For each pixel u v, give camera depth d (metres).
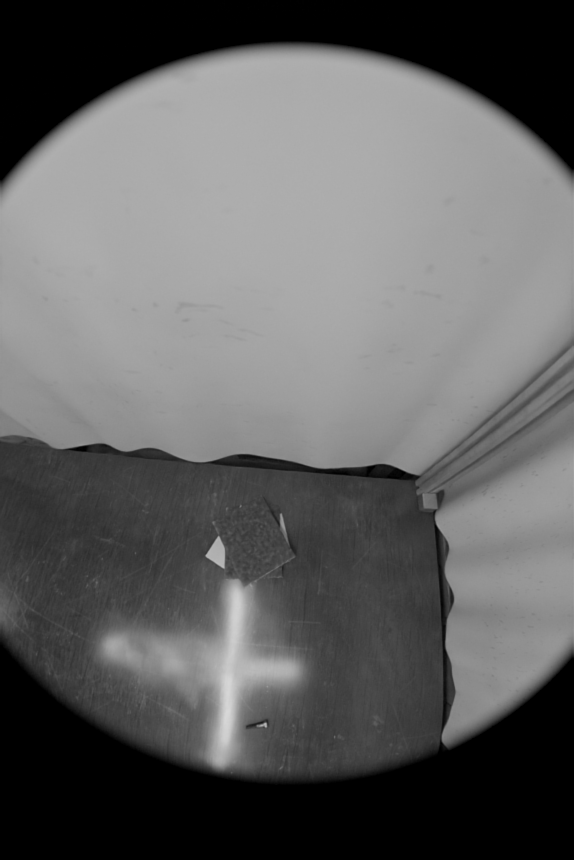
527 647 0.311
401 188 0.181
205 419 0.494
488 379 0.355
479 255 0.223
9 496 0.584
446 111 0.141
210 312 0.304
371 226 0.206
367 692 0.458
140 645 0.480
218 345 0.347
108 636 0.483
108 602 0.508
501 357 0.322
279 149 0.172
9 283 0.278
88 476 0.612
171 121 0.163
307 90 0.143
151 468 0.625
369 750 0.413
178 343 0.341
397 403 0.417
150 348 0.337
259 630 0.500
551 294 0.245
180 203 0.210
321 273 0.246
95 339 0.324
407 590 0.533
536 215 0.192
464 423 0.439
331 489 0.616
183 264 0.257
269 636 0.496
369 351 0.319
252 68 0.134
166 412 0.454
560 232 0.201
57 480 0.605
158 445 0.619
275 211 0.208
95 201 0.200
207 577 0.536
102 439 0.619
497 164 0.165
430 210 0.193
